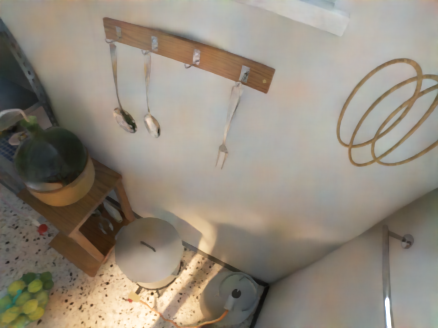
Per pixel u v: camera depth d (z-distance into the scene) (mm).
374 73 362
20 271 1283
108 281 1339
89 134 1077
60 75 840
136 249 1050
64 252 1334
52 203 925
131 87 699
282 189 709
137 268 1003
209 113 631
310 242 845
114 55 566
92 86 791
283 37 405
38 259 1341
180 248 1103
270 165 662
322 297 710
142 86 674
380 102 397
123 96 749
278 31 401
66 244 1368
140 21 515
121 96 754
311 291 812
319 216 715
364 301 510
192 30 478
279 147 601
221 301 988
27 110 951
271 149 618
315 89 448
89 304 1237
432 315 358
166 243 1098
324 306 669
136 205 1463
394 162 464
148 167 1013
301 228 807
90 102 872
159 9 472
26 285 1115
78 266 1298
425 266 401
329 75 414
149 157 948
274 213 818
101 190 1097
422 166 437
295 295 935
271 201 777
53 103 1044
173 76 595
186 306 1320
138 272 994
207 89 577
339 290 636
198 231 1270
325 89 437
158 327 1221
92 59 688
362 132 458
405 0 289
